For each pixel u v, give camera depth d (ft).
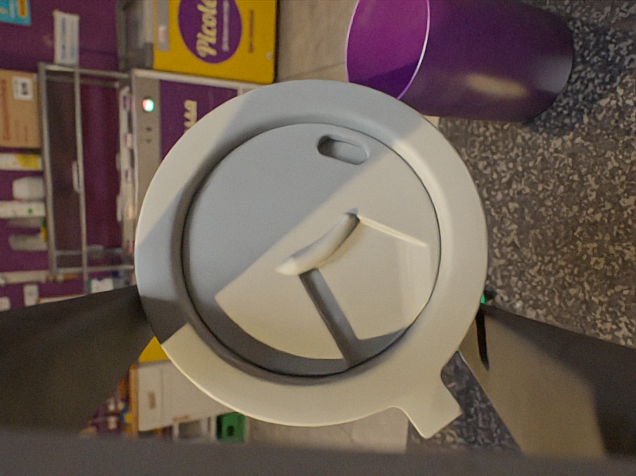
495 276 1.253
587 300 1.037
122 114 9.660
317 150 0.392
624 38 0.945
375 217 0.377
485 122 1.257
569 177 1.060
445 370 1.435
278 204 0.384
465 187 0.365
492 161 1.243
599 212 1.005
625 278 0.965
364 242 0.381
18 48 9.179
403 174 0.383
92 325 0.295
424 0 1.042
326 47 7.985
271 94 0.392
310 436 9.233
